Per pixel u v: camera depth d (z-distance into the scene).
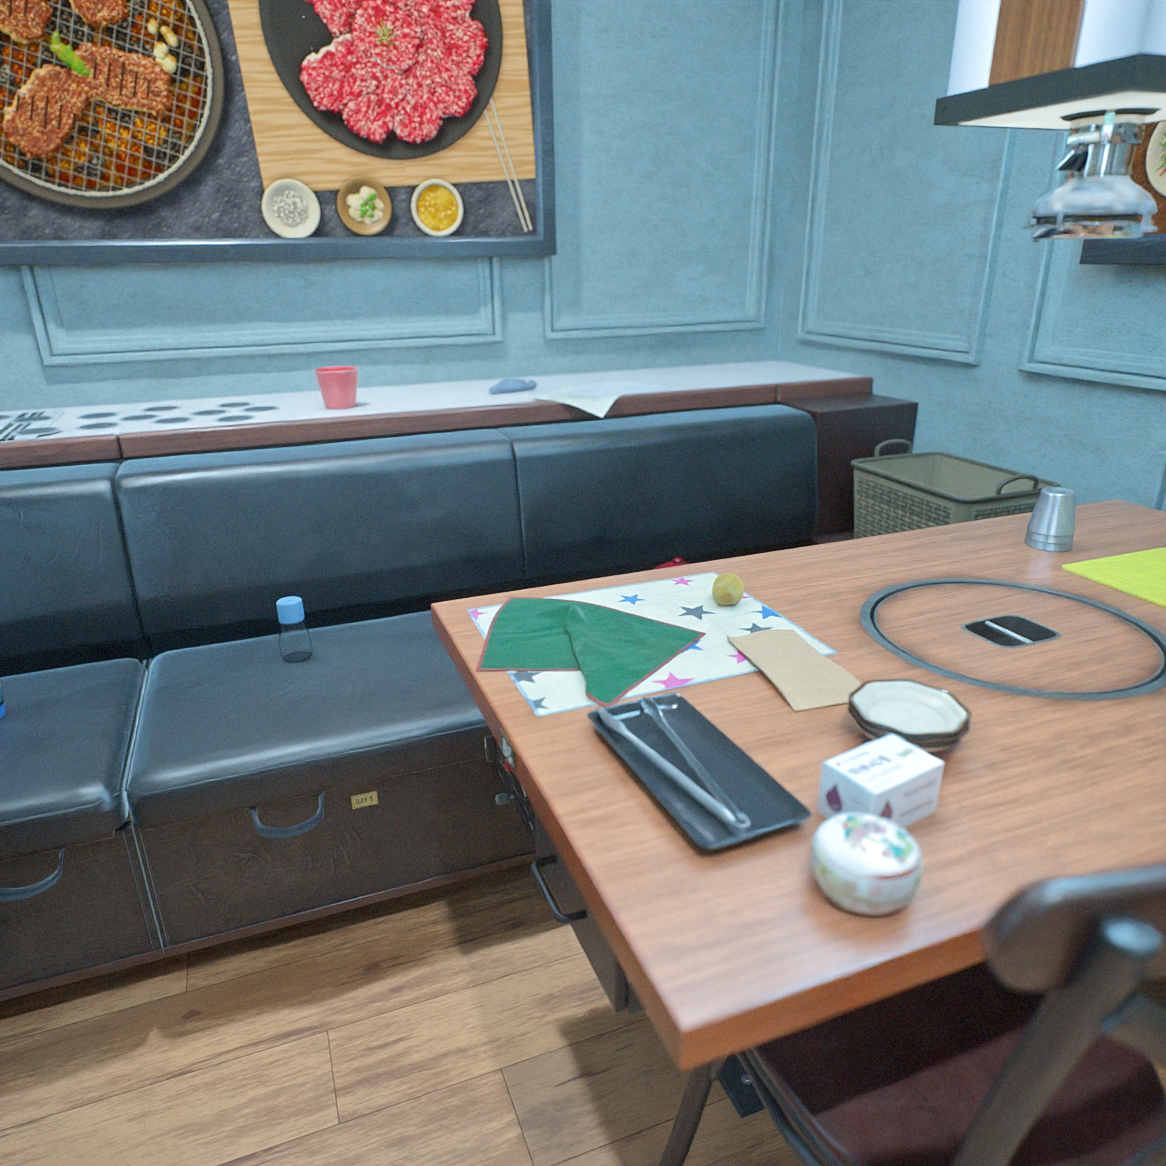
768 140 2.681
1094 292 1.844
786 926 0.669
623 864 0.740
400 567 1.946
